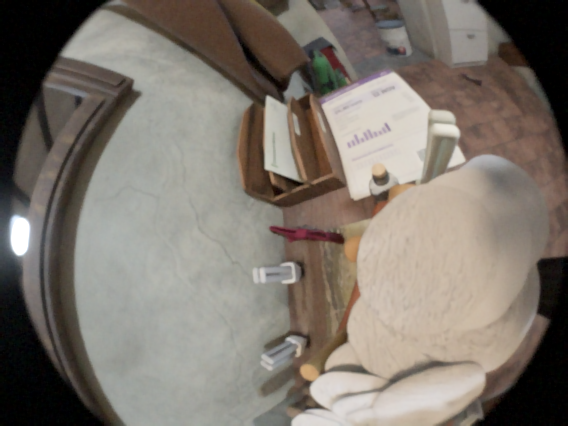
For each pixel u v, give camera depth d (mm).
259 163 295
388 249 53
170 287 141
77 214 62
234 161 277
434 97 725
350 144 279
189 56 205
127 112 115
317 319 244
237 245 240
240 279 226
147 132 146
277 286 283
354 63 1296
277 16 590
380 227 59
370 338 53
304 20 633
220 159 251
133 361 63
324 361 68
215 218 220
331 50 690
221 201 236
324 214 287
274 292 273
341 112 306
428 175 116
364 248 62
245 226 263
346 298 223
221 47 197
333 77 626
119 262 99
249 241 261
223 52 211
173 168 178
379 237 58
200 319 156
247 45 221
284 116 321
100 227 87
